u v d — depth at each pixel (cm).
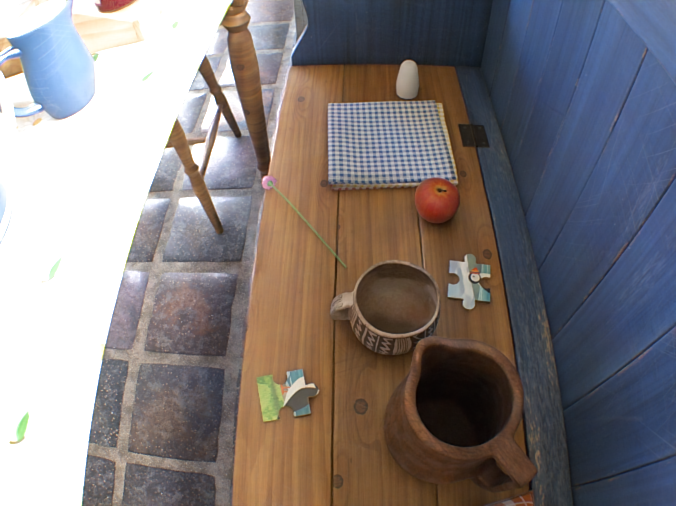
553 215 58.7
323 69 91.3
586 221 48.8
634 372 37.3
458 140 79.3
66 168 33.7
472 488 48.0
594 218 46.8
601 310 45.0
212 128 120.6
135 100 38.4
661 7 27.3
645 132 35.3
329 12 82.0
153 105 37.8
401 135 78.0
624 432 37.7
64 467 20.7
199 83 162.9
